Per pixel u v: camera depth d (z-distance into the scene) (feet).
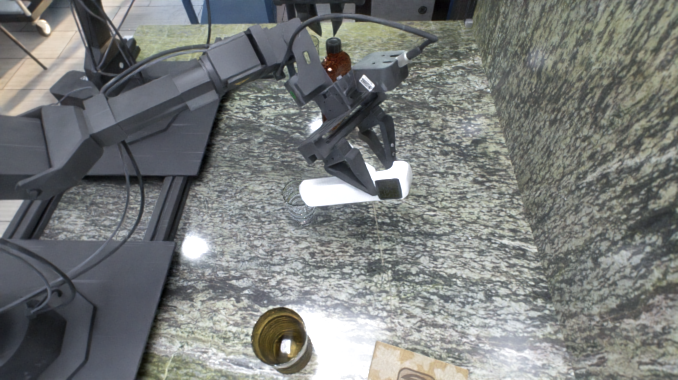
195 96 1.259
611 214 1.596
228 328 2.045
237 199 2.525
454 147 2.708
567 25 1.940
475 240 2.285
